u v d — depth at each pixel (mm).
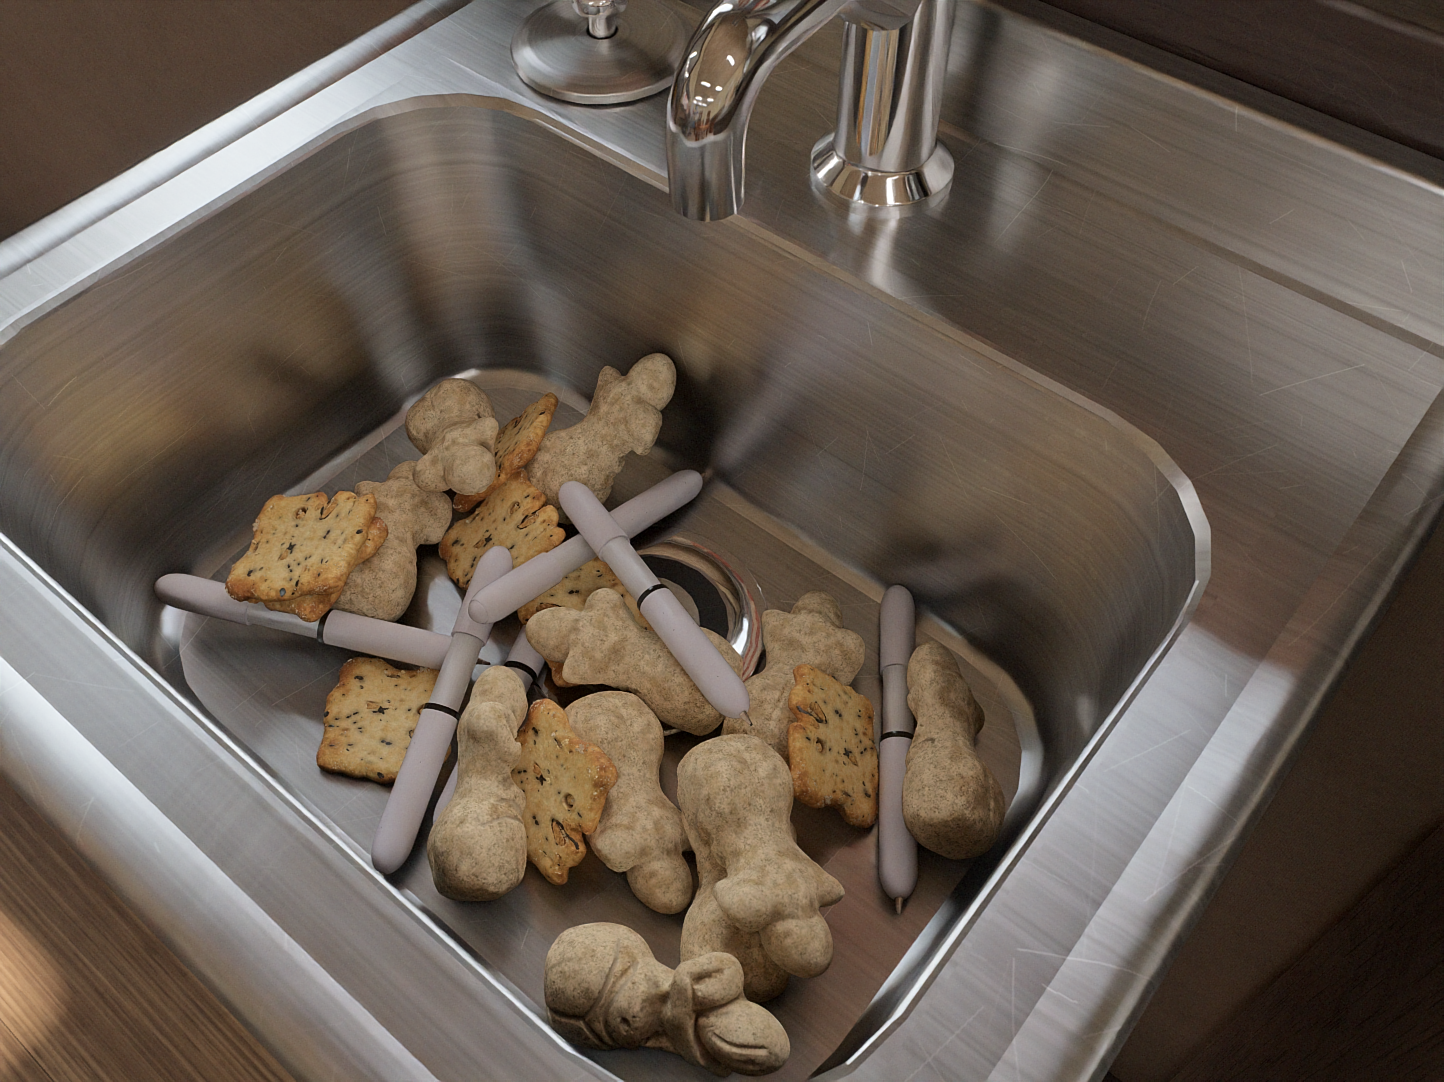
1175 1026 843
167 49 892
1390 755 550
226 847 285
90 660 314
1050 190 421
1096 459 373
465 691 430
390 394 521
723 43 313
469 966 270
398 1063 256
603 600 432
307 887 279
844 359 418
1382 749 551
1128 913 274
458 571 470
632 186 436
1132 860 282
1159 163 399
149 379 429
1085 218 413
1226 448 354
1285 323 383
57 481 413
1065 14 398
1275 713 302
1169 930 271
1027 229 410
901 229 410
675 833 398
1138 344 378
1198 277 396
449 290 510
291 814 290
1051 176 425
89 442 421
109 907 1132
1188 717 304
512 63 466
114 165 1108
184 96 923
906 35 369
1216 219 398
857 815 407
